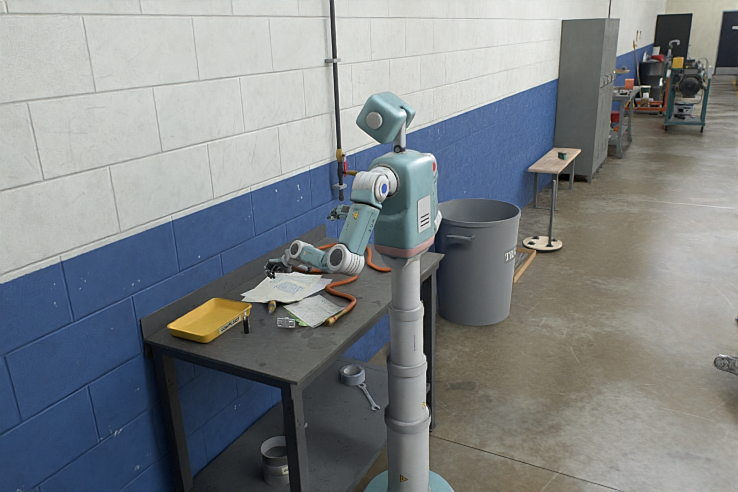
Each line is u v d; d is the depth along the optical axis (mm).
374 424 2467
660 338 3572
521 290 4288
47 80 1545
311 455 2298
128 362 1896
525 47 5537
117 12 1701
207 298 2168
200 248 2116
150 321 1944
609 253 4926
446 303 3853
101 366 1806
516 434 2771
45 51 1530
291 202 2568
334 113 2781
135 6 1751
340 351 1912
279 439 2224
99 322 1780
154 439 2037
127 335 1878
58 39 1557
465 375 3258
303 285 2296
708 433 2734
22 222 1534
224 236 2219
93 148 1688
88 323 1747
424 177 1795
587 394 3054
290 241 2584
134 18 1753
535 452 2650
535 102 6136
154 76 1844
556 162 6215
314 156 2679
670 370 3240
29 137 1522
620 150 8477
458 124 4241
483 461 2605
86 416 1781
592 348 3487
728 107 12984
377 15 3020
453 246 3660
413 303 1917
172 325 1951
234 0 2109
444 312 3898
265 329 1966
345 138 2896
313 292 2234
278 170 2458
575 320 3825
